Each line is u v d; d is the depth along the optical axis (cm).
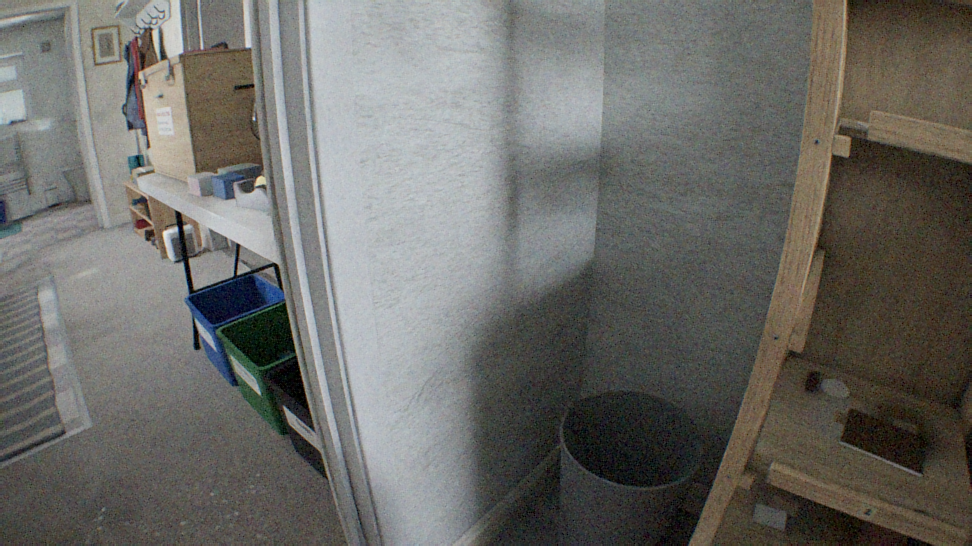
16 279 259.1
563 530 94.8
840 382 68.5
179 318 208.5
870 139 36.1
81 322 202.9
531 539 105.1
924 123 32.0
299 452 129.1
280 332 163.2
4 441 118.7
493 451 96.6
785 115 71.2
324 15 44.2
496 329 85.3
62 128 476.4
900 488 47.4
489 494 100.8
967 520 39.5
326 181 50.7
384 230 60.3
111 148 349.8
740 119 76.9
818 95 38.0
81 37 299.2
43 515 96.3
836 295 71.9
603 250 105.7
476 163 70.1
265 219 91.0
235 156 132.6
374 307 62.3
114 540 94.7
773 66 69.6
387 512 73.1
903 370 65.8
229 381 160.3
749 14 69.0
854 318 70.5
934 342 60.9
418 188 62.8
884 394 65.9
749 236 82.6
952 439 53.0
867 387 68.3
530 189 82.2
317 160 49.7
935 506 43.1
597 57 88.4
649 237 97.1
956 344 58.0
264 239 81.3
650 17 81.0
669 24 79.2
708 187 85.3
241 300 185.7
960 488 44.3
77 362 169.4
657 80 84.8
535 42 72.9
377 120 54.8
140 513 104.4
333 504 114.7
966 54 45.5
